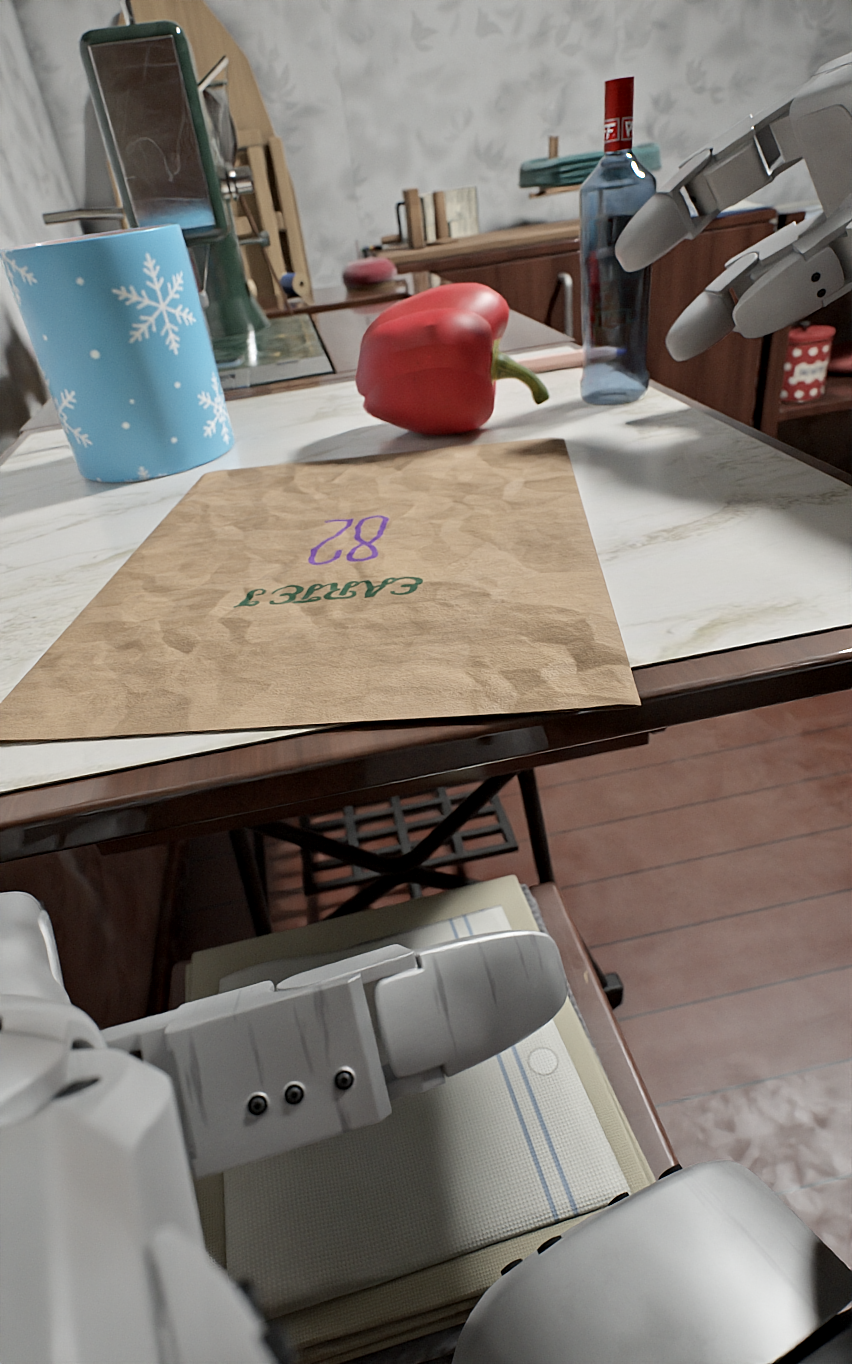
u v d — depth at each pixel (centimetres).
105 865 94.5
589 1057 45.2
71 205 144.9
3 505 44.5
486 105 151.5
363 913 56.0
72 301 39.9
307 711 23.2
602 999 52.2
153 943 106.5
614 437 41.6
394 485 39.0
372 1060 14.5
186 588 31.6
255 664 25.9
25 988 13.7
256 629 27.9
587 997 52.4
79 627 29.5
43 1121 5.1
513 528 32.7
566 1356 15.0
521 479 37.5
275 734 22.6
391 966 15.4
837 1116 83.9
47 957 16.3
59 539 38.6
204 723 23.3
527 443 41.7
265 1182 40.6
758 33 152.7
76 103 140.8
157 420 43.7
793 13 151.9
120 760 22.5
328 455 45.0
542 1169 40.4
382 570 30.8
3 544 39.0
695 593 26.6
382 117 149.7
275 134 143.3
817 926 103.7
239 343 82.1
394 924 54.8
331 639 26.7
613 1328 14.9
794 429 199.5
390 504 36.8
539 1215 38.6
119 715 24.3
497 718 22.2
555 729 22.4
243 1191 40.5
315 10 139.5
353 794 58.4
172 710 24.1
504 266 134.0
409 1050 15.1
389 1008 15.1
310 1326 36.1
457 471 39.6
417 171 155.4
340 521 35.8
